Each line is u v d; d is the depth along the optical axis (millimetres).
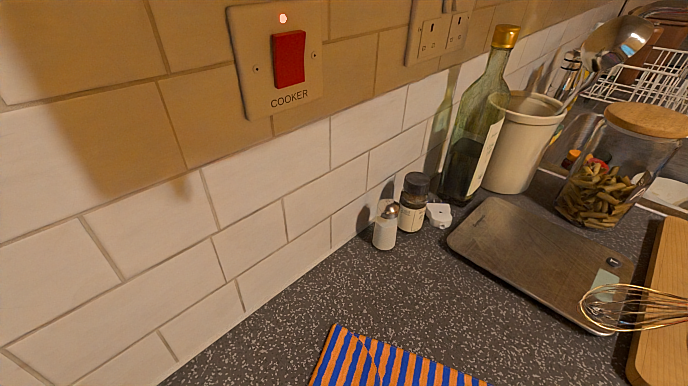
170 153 240
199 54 223
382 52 365
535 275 439
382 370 351
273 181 331
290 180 349
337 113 356
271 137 303
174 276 294
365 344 373
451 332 390
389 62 382
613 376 355
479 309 415
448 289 438
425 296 429
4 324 213
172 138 236
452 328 394
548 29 769
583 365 364
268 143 304
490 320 404
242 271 360
